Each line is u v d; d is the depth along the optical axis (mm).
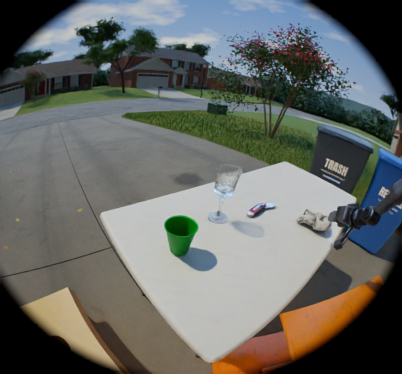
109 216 628
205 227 638
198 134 4679
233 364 595
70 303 622
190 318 341
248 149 3762
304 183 1019
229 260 515
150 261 486
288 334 302
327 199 874
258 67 4495
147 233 583
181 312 355
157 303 373
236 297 401
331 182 1623
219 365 593
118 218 626
